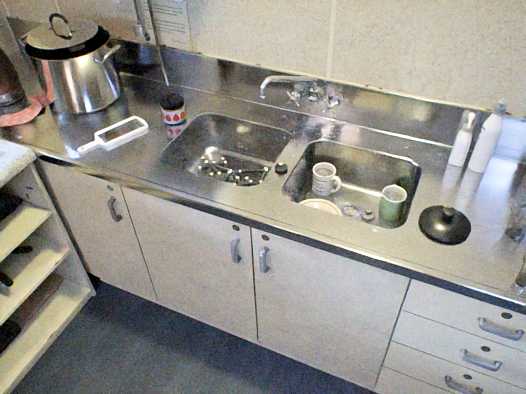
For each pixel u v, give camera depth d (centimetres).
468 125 139.9
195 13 169.5
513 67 135.4
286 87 172.4
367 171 165.9
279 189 147.0
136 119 175.9
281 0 152.2
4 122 178.7
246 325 188.3
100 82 175.4
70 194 178.8
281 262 149.1
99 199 172.0
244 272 162.5
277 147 176.8
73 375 198.8
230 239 152.8
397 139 163.5
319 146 166.9
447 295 126.2
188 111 180.5
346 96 164.1
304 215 138.5
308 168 169.9
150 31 183.4
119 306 223.0
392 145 161.1
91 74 171.2
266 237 143.4
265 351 203.9
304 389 191.2
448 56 141.3
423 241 129.8
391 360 159.5
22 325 210.3
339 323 158.1
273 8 155.3
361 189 170.4
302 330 171.8
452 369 147.8
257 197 144.7
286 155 159.1
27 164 164.0
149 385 194.6
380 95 158.2
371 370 169.6
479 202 140.0
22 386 196.1
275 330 180.6
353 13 145.0
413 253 126.8
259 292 167.0
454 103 149.8
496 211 137.1
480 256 125.3
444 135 157.9
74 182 171.6
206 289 182.6
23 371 196.0
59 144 167.8
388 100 158.2
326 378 194.3
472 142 155.2
